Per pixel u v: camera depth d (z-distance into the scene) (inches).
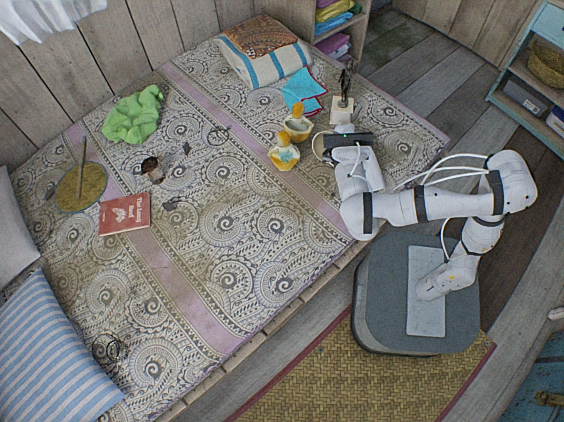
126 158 46.04
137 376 32.33
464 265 33.35
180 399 35.14
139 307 35.90
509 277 57.15
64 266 38.30
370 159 42.42
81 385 28.28
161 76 54.57
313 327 54.60
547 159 70.49
